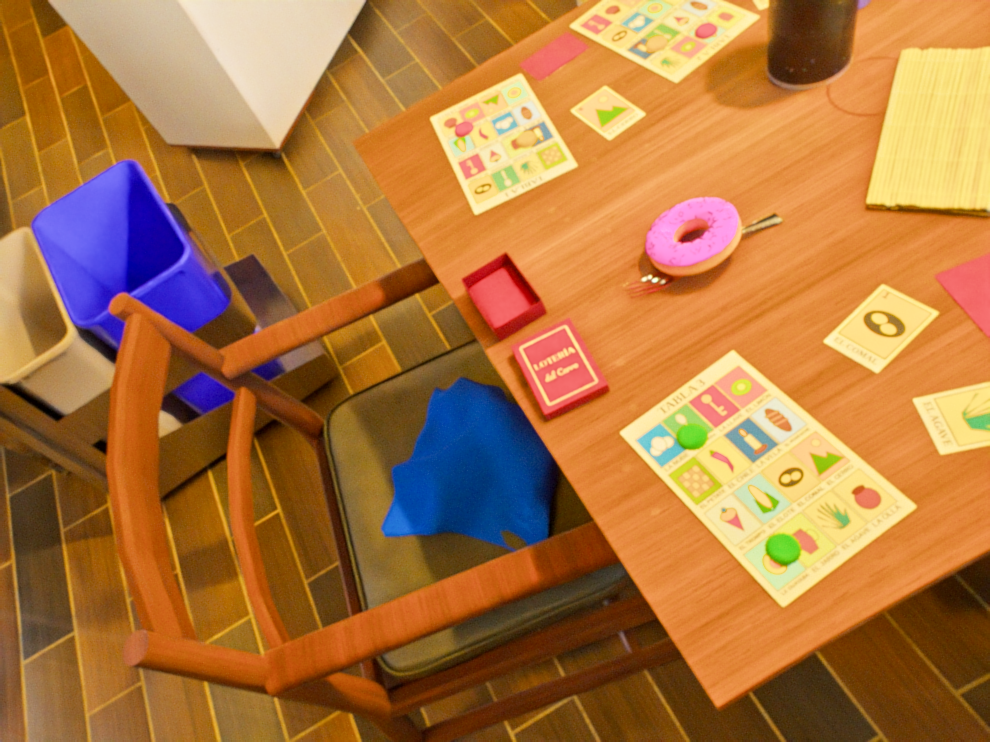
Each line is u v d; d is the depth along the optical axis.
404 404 1.311
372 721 1.123
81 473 1.699
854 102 0.973
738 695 0.679
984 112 0.900
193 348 1.149
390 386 1.347
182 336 1.131
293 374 1.879
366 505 1.234
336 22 2.633
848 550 0.710
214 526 1.875
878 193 0.883
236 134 2.477
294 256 2.285
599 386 0.855
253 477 1.916
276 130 2.452
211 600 1.773
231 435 1.190
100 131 2.942
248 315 1.728
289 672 0.910
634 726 1.392
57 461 1.645
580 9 1.227
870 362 0.795
